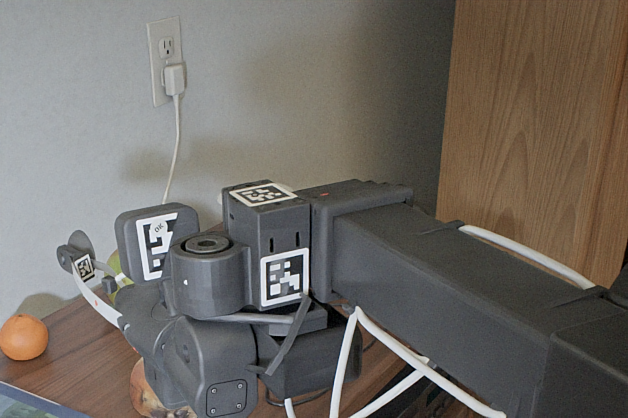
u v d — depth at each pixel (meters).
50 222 1.060
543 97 1.317
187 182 1.264
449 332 0.357
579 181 1.282
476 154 1.512
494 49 1.403
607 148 1.255
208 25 1.201
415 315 0.380
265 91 1.362
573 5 1.217
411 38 1.734
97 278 1.161
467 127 1.520
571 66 1.246
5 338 0.925
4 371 0.929
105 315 0.600
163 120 1.180
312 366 0.454
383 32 1.629
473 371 0.348
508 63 1.377
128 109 1.117
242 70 1.296
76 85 1.031
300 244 0.445
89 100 1.055
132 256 0.519
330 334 0.455
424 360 0.383
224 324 0.471
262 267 0.443
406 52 1.734
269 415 0.807
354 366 0.465
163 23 1.117
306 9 1.391
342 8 1.482
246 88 1.318
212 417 0.485
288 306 0.461
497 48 1.395
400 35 1.690
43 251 1.065
